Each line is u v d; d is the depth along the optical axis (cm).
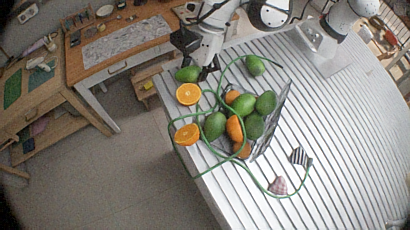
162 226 117.3
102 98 154.2
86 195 119.0
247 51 71.0
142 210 120.6
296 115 61.3
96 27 90.3
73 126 119.1
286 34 76.9
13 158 99.4
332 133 59.6
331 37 64.4
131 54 85.3
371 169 54.4
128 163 134.0
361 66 76.5
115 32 90.0
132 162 134.7
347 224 45.9
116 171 130.4
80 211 112.6
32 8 62.5
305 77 68.6
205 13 44.3
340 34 60.9
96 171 128.2
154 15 96.8
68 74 77.5
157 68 140.6
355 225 45.5
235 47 71.4
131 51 84.9
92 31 90.2
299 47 73.6
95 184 123.9
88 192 120.3
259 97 52.5
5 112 62.8
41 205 106.7
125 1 97.7
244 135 50.1
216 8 41.6
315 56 72.4
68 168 125.4
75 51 83.7
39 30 79.3
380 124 63.3
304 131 59.1
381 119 64.5
